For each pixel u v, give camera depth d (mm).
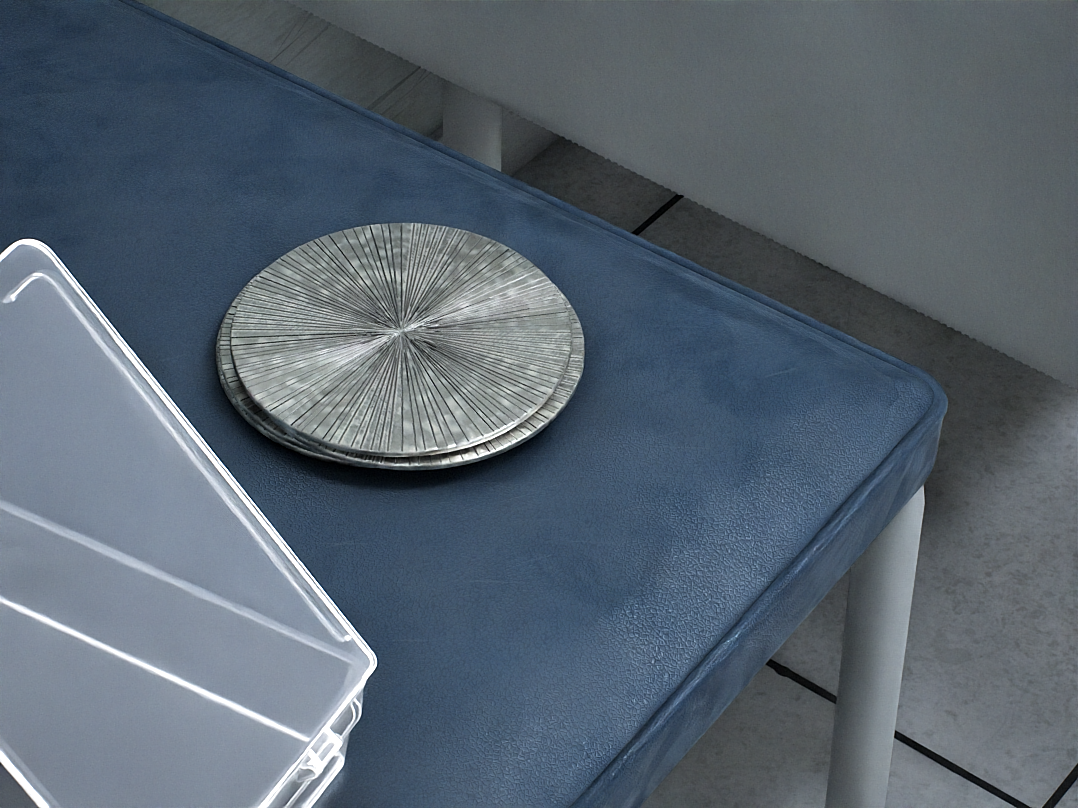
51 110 931
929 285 1014
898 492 849
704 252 1638
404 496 804
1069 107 928
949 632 1426
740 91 1020
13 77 943
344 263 857
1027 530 1479
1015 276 985
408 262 857
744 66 1012
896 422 842
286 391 815
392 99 1553
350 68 1504
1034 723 1383
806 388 839
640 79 1050
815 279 1623
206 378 841
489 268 856
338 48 1486
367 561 785
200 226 890
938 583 1450
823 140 1007
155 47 958
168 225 891
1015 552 1467
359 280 851
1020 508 1491
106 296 867
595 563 785
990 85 944
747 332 857
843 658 978
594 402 833
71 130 924
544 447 819
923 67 958
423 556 787
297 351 827
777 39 994
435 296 847
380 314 840
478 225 891
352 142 922
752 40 1002
